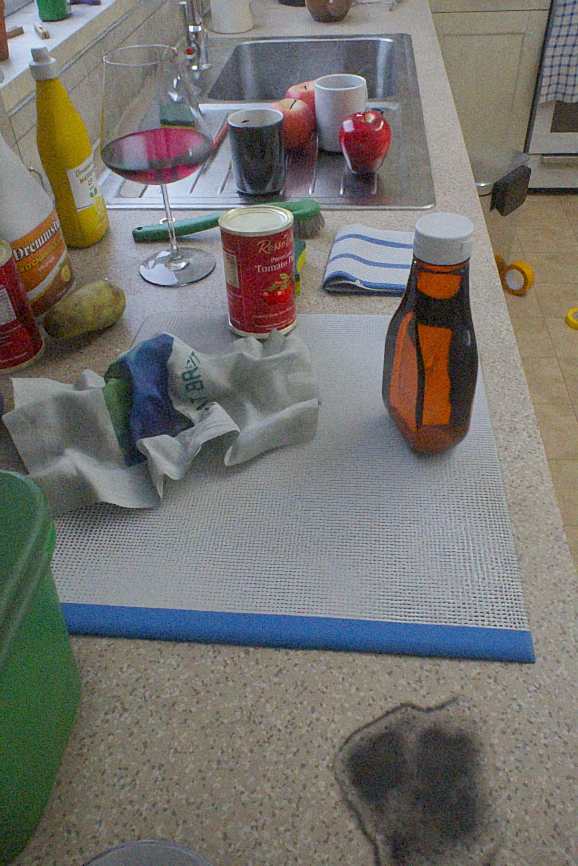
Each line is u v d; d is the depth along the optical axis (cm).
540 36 259.1
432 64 142.1
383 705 41.7
